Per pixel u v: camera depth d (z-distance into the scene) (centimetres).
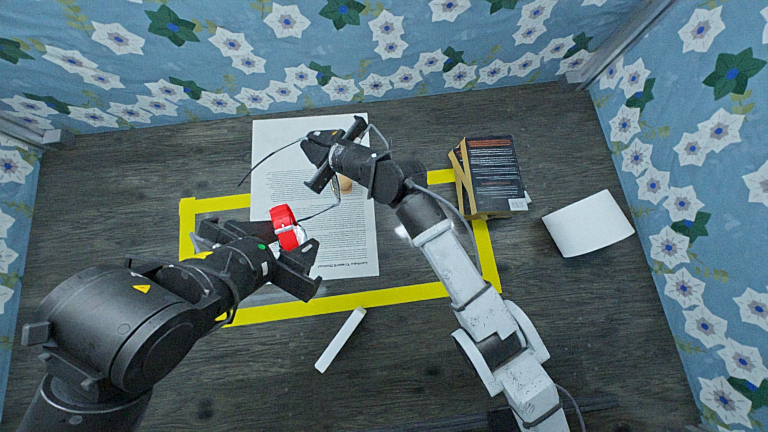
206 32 50.9
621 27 61.2
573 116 75.0
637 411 59.3
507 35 60.4
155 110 68.4
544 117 74.9
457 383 60.4
